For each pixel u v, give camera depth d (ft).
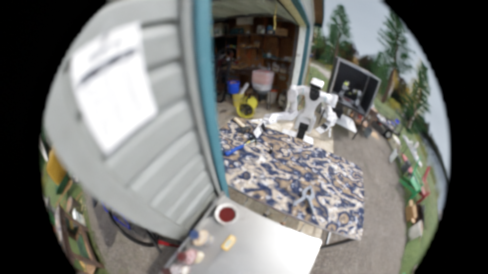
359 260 2.646
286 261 1.391
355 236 1.868
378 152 7.405
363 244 3.132
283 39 7.583
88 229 2.258
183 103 0.980
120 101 0.466
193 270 1.244
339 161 3.494
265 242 1.621
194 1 0.383
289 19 4.220
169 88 0.771
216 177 1.932
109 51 0.225
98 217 3.184
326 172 3.206
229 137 4.078
